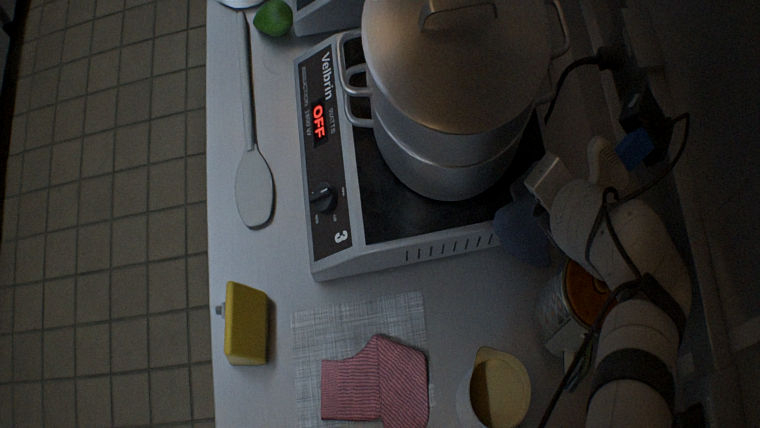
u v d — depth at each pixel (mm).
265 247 1001
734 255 641
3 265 1966
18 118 2148
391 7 754
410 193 908
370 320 957
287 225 1010
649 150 652
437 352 939
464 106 711
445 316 956
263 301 938
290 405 923
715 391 638
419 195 907
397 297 966
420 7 748
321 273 929
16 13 2314
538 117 943
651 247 476
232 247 1003
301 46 1112
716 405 633
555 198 673
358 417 909
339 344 947
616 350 426
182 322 1886
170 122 2101
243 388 933
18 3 2330
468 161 778
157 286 1924
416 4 750
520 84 718
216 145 1060
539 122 940
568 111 1053
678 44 724
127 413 1803
